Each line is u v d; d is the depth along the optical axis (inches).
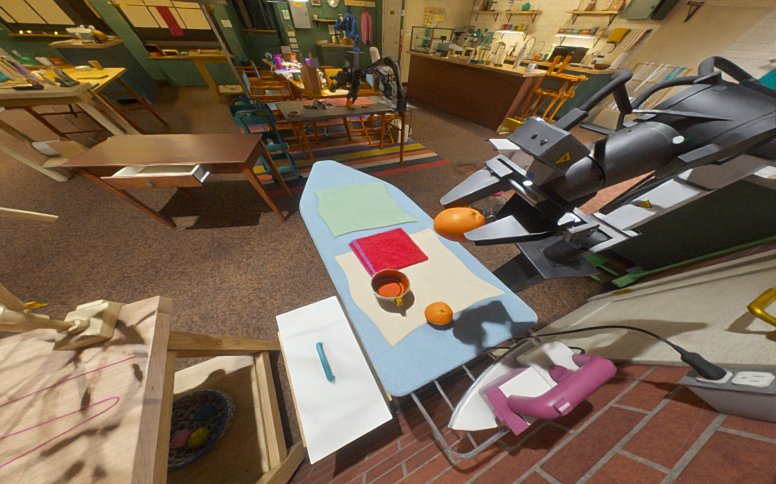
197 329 45.50
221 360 34.71
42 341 16.00
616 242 17.25
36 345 15.80
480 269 21.51
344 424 20.78
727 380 11.06
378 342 16.24
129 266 55.92
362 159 104.22
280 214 66.84
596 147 7.17
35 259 56.32
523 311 18.49
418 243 23.68
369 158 105.27
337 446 19.70
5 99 60.94
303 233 66.96
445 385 37.23
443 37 148.36
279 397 37.92
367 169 97.39
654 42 120.99
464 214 9.05
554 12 150.22
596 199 87.13
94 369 14.89
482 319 17.84
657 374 16.51
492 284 20.31
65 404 13.53
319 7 191.67
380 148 113.05
